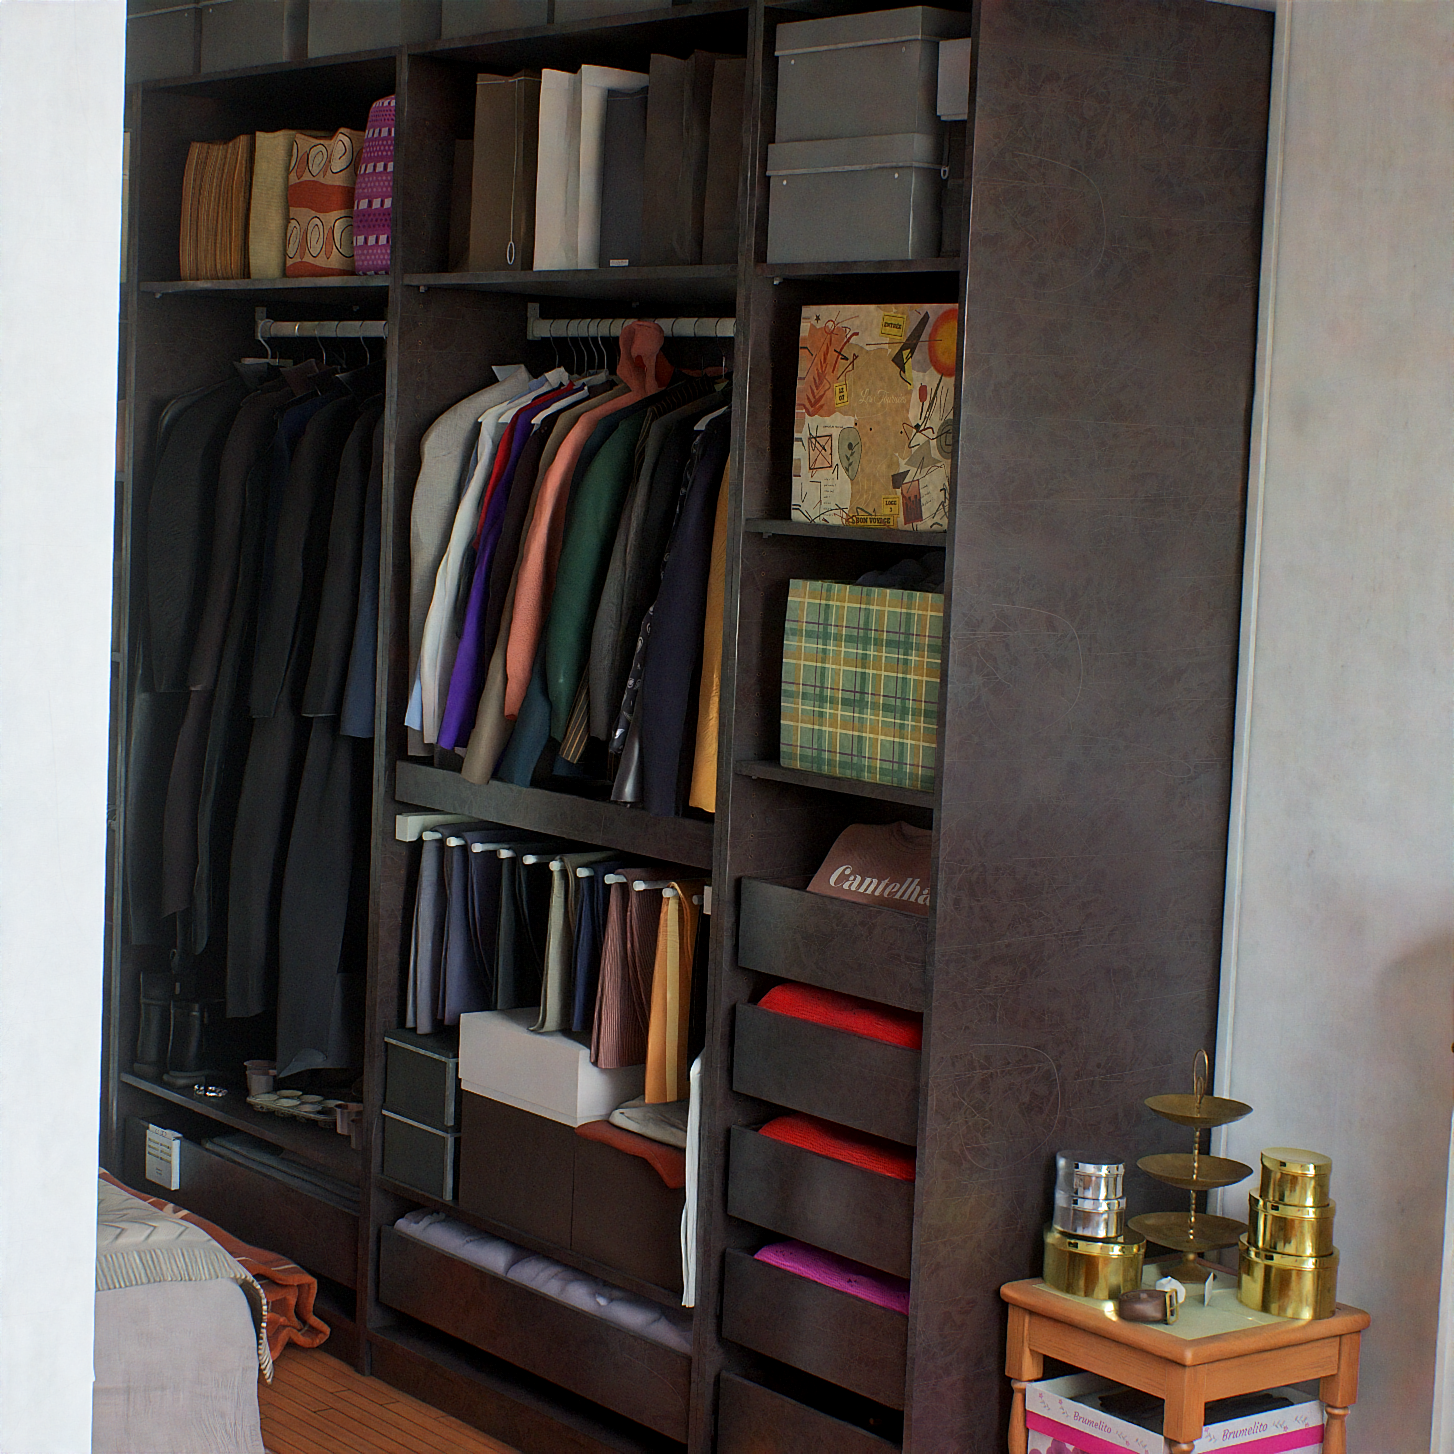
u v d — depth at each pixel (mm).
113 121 1879
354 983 5782
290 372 6082
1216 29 4529
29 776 1888
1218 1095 4726
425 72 5446
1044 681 4449
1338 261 4517
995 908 4435
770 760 4768
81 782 1909
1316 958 4579
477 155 5301
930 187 4419
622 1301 5072
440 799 5408
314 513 5805
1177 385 4552
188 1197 6179
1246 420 4646
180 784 6064
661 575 4897
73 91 1862
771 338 4701
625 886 5086
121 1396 4759
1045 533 4422
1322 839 4565
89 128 1870
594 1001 5168
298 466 5788
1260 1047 4671
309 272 5751
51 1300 1931
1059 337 4402
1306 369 4570
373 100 6220
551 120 5130
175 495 6111
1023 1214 4527
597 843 5036
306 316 6485
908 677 4437
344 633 5639
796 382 4738
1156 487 4546
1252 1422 4361
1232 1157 4721
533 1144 5216
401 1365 5556
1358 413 4493
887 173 4439
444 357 5527
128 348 6281
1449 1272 4136
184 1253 4853
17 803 1885
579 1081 5107
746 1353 4866
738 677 4726
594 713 4989
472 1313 5363
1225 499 4636
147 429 6291
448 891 5505
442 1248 5473
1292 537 4599
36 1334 1927
